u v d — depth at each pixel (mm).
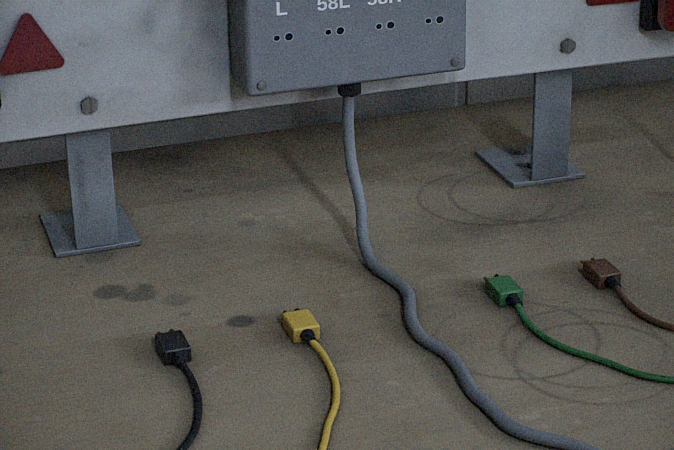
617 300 977
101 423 855
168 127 1231
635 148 1212
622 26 1091
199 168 1190
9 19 948
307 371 904
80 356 925
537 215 1099
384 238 1069
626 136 1236
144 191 1152
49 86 976
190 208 1121
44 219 1099
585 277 1006
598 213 1100
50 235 1074
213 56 1003
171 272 1027
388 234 1074
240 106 1025
